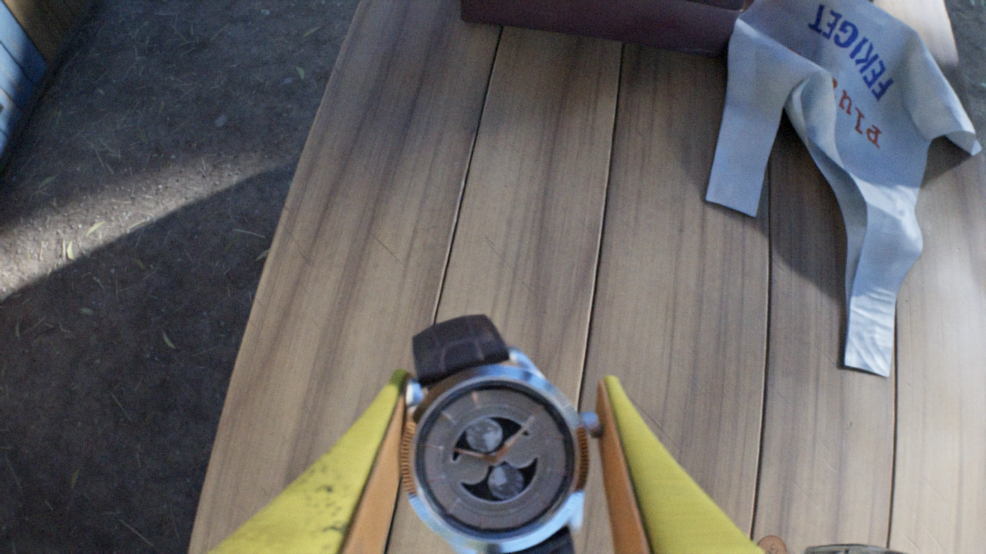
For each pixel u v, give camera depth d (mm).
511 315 480
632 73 565
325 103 543
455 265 493
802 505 433
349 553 98
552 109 547
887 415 458
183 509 1267
